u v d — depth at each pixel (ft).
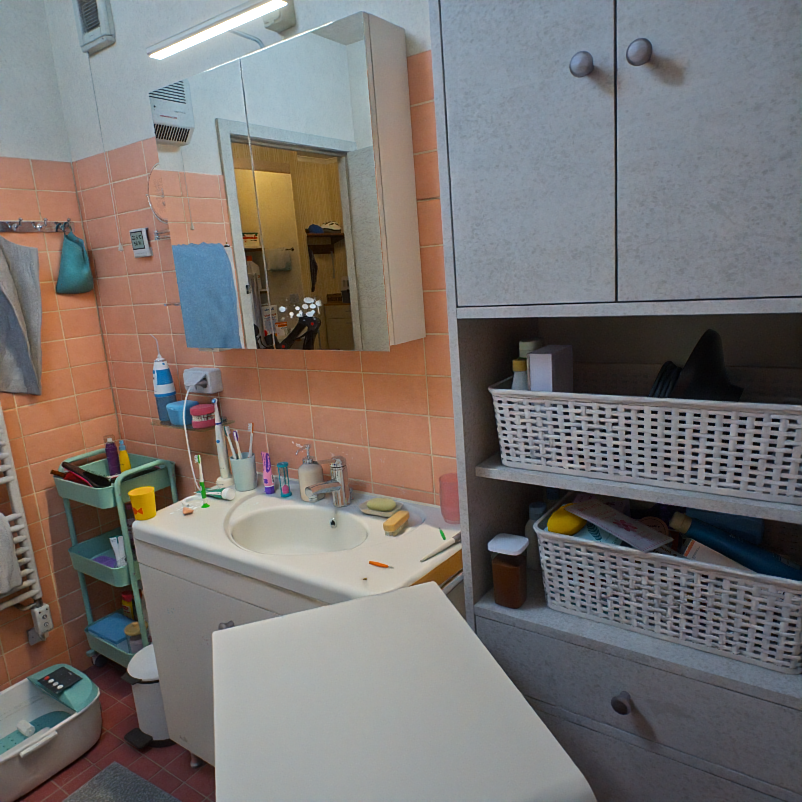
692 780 3.129
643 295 2.762
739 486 2.850
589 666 3.329
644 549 3.133
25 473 7.053
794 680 2.861
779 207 2.404
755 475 3.086
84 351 7.519
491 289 3.182
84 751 6.295
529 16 2.785
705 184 2.531
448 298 3.335
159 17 5.928
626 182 2.701
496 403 3.462
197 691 5.462
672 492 2.991
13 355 6.847
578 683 3.391
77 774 6.102
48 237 7.104
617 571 3.266
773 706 2.822
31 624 7.203
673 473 3.004
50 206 7.101
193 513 5.528
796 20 2.253
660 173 2.617
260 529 5.595
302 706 2.584
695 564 2.991
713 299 2.640
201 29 4.540
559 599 3.529
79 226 7.384
